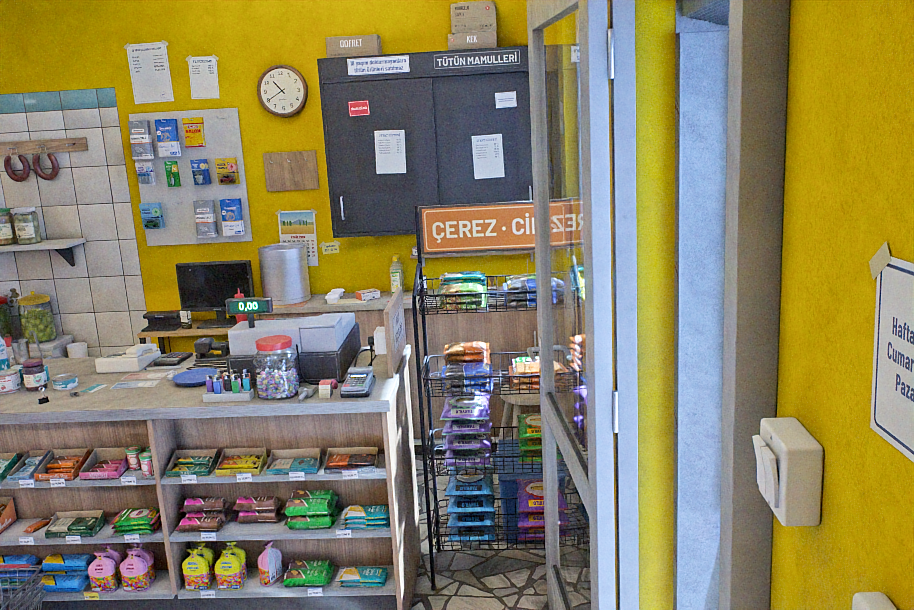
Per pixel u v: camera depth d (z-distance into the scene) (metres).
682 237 1.884
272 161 4.450
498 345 4.355
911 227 0.591
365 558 3.076
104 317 4.719
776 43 0.826
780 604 0.930
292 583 2.948
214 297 4.483
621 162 1.832
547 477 2.905
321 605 2.973
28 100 4.460
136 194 4.547
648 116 1.834
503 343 4.351
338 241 4.541
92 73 4.410
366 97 4.168
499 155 4.214
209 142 4.446
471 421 3.172
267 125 4.419
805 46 0.783
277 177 4.468
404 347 3.268
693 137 1.832
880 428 0.653
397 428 2.984
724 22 1.720
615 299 1.917
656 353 1.957
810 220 0.788
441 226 3.214
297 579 2.946
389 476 2.809
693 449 1.999
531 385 3.078
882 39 0.624
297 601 2.975
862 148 0.667
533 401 3.966
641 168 1.861
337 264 4.571
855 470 0.707
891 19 0.609
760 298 0.885
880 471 0.659
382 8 4.249
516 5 4.208
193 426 2.994
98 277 4.667
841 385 0.730
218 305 4.492
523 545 3.549
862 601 0.644
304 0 4.262
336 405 2.743
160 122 4.361
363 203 4.292
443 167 4.245
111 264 4.644
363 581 2.929
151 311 4.544
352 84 4.157
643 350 1.957
